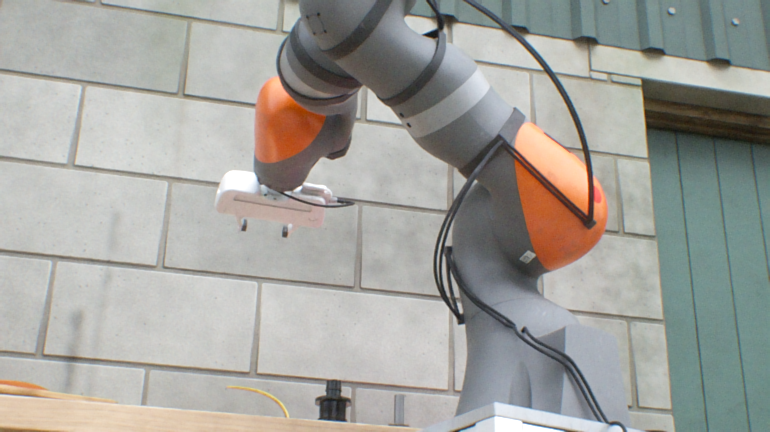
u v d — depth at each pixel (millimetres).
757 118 3018
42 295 2256
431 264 2496
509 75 2774
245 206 1906
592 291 2566
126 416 1569
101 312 2269
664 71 2899
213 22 2639
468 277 1526
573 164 1494
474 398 1403
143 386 2229
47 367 2196
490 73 2763
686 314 2778
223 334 2310
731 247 2898
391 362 2373
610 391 1364
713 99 2960
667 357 2679
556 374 1347
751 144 3062
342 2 1375
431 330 2427
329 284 2418
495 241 1517
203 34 2612
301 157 1772
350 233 2482
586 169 1382
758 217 2961
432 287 2472
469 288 1516
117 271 2314
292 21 2689
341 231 2478
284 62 1602
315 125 1743
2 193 2327
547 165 1471
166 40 2582
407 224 2525
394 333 2403
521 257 1514
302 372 2316
